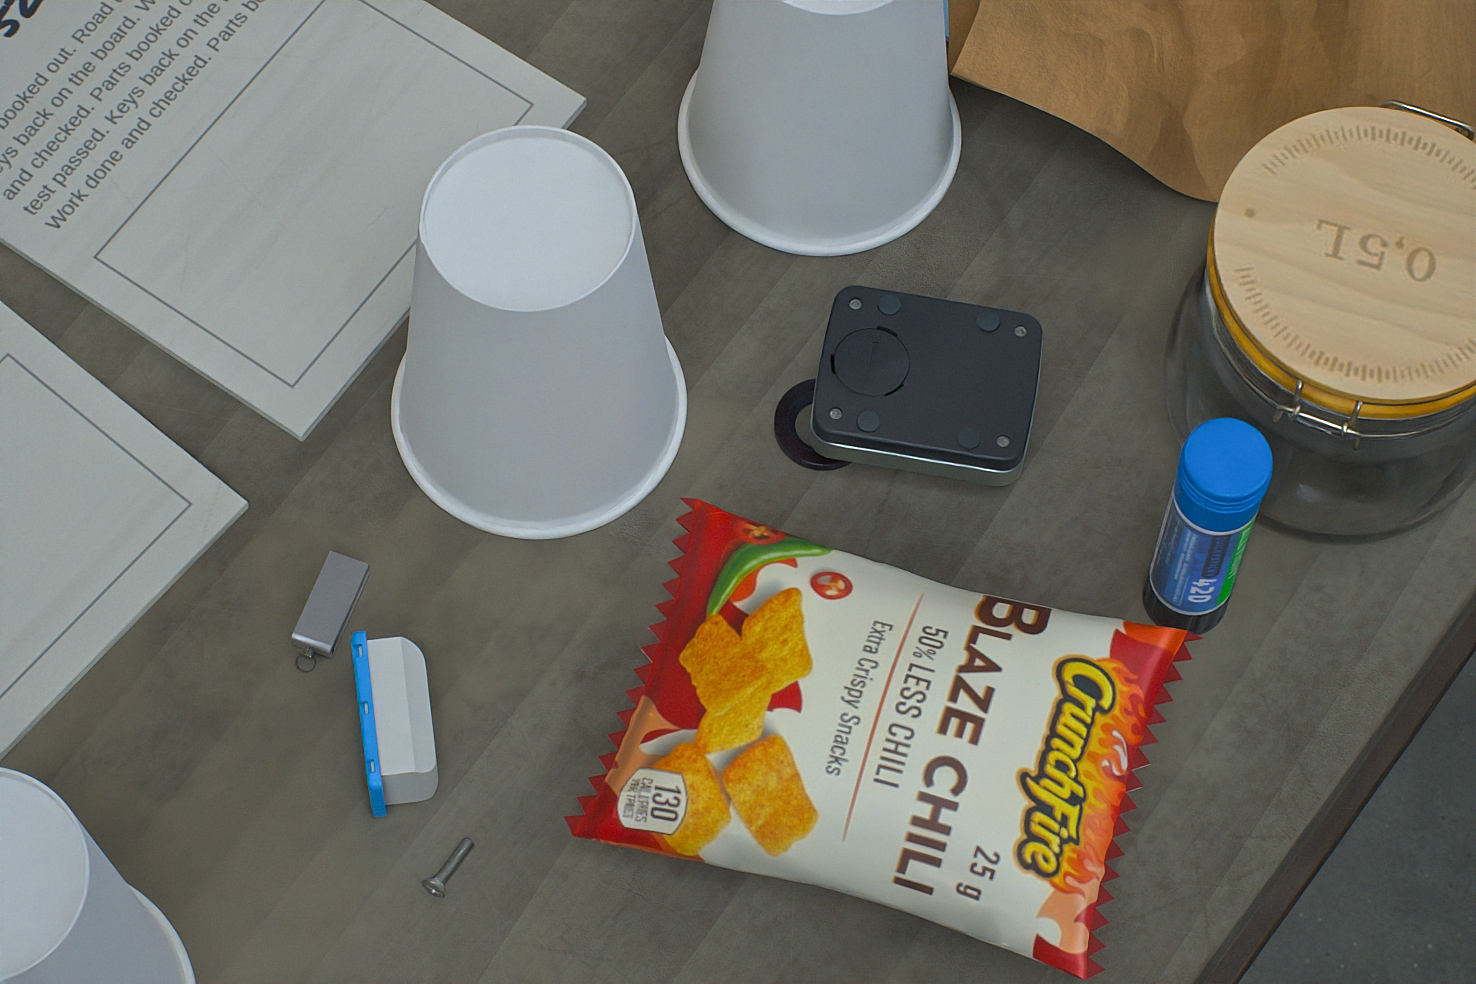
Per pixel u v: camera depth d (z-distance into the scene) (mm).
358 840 1062
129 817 1064
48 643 1083
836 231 1145
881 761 1021
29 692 1076
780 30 1068
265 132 1163
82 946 938
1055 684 1038
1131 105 1148
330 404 1122
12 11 1182
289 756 1073
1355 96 1143
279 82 1171
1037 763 1026
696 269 1149
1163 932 1055
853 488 1116
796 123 1100
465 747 1076
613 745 1077
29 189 1152
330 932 1050
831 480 1117
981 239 1156
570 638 1092
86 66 1173
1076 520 1113
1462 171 1052
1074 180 1166
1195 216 1161
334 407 1124
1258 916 1729
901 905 1025
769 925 1054
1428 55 1143
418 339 1059
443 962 1047
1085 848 1024
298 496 1111
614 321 1033
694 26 1189
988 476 1096
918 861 1019
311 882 1056
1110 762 1039
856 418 1092
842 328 1105
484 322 1018
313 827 1064
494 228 1030
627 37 1186
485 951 1048
